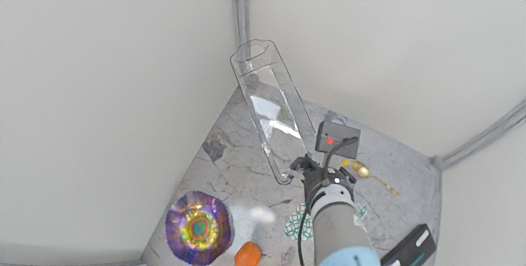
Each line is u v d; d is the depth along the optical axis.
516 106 0.273
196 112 0.587
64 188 0.223
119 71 0.280
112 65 0.262
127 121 0.336
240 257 0.462
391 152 0.677
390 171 0.640
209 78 0.587
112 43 0.246
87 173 0.268
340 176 0.264
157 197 0.521
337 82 0.641
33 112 0.153
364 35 0.460
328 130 0.284
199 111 0.602
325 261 0.145
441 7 0.287
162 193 0.542
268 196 0.613
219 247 0.509
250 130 0.729
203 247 0.521
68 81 0.195
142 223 0.477
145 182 0.447
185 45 0.423
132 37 0.279
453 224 0.451
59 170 0.210
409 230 0.528
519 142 0.261
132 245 0.449
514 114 0.282
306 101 0.792
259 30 0.620
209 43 0.512
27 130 0.149
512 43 0.203
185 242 0.525
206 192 0.617
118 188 0.356
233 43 0.646
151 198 0.492
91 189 0.283
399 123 0.627
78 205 0.256
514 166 0.264
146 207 0.479
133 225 0.437
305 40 0.571
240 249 0.493
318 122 0.744
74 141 0.230
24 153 0.148
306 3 0.471
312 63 0.630
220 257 0.519
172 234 0.517
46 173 0.187
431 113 0.511
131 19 0.261
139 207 0.447
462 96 0.397
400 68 0.470
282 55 0.665
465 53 0.315
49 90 0.170
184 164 0.623
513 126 0.288
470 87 0.361
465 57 0.322
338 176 0.261
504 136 0.328
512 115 0.289
